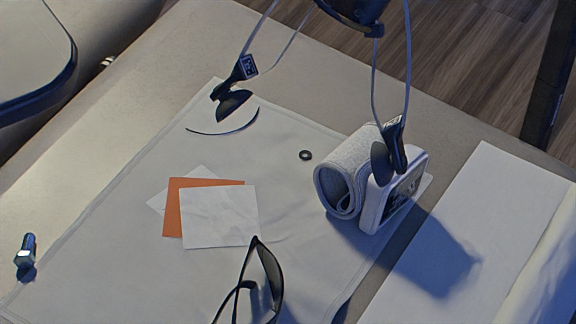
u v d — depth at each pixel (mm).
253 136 1204
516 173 1249
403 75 2180
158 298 1054
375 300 1103
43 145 1143
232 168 1171
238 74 950
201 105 1216
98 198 1110
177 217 1116
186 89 1228
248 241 1117
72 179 1120
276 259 1066
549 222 1216
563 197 1242
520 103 2199
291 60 1292
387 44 2226
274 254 1115
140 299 1049
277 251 1118
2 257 1045
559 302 1170
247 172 1172
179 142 1178
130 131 1175
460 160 1248
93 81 1225
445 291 1131
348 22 911
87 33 1265
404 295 1117
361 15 919
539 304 1153
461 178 1223
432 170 1229
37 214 1085
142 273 1067
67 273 1048
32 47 707
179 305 1055
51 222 1082
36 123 1215
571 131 2181
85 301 1034
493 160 1254
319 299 1085
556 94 1661
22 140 1205
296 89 1262
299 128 1225
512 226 1200
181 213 1119
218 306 1064
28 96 684
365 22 923
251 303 1074
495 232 1190
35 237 1059
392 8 2297
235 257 1102
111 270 1061
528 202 1226
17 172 1114
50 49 709
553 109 1691
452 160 1245
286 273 1098
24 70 694
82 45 1257
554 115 1712
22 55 701
